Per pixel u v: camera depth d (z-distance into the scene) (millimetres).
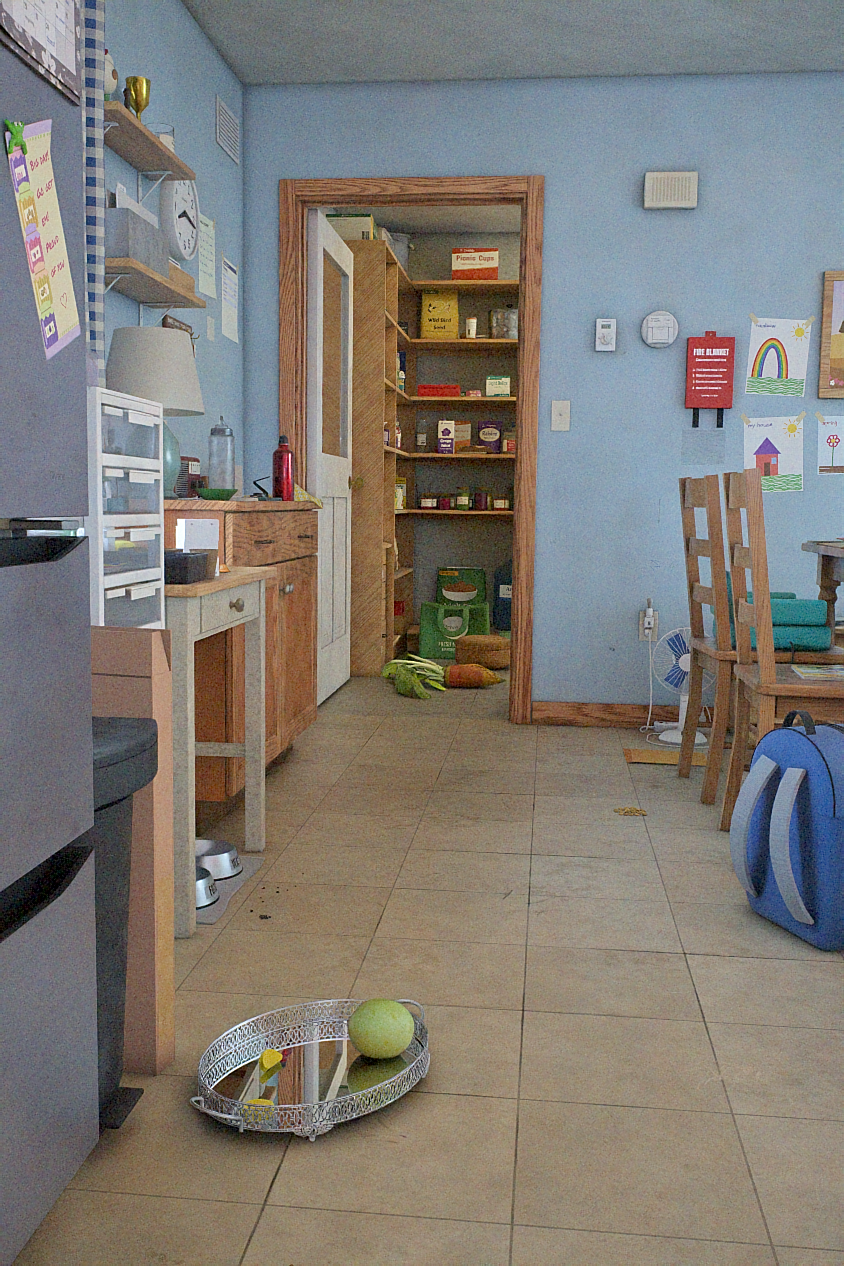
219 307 4294
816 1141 1626
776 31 3940
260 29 3988
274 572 2868
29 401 1196
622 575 4578
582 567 4591
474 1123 1660
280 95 4519
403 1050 1793
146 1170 1532
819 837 2306
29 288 1189
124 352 2938
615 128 4399
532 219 4453
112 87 2958
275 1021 1889
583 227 4451
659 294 4448
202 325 4092
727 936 2397
